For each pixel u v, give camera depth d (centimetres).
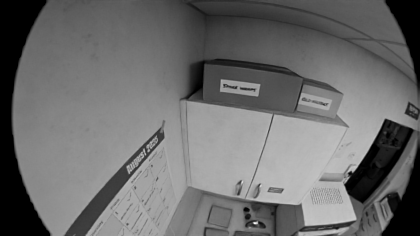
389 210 65.9
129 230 31.1
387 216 64.0
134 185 35.1
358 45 51.4
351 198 121.1
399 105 52.8
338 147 50.4
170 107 52.1
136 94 32.9
